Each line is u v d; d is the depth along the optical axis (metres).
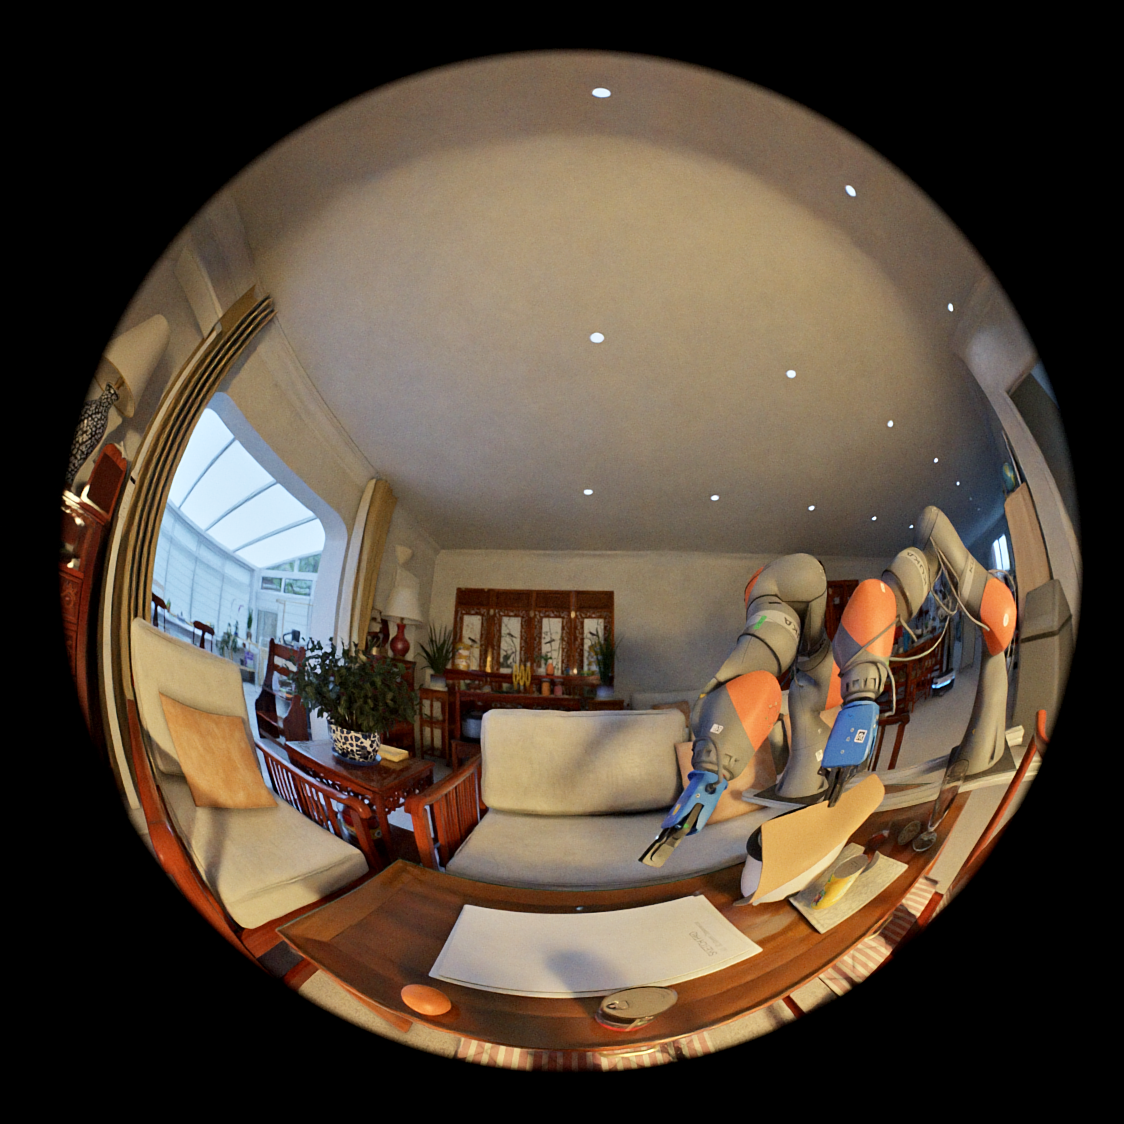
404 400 1.837
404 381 1.676
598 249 0.934
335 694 0.791
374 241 0.624
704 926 0.179
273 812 0.344
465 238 0.809
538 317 1.346
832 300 0.767
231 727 0.403
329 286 0.780
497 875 0.590
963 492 1.431
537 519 3.556
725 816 0.882
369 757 0.912
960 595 0.245
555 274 1.087
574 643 4.093
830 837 0.178
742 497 2.949
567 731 1.273
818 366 1.308
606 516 3.466
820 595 0.644
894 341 0.681
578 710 3.110
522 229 0.807
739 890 0.288
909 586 0.356
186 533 1.919
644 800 1.115
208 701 0.351
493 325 1.376
